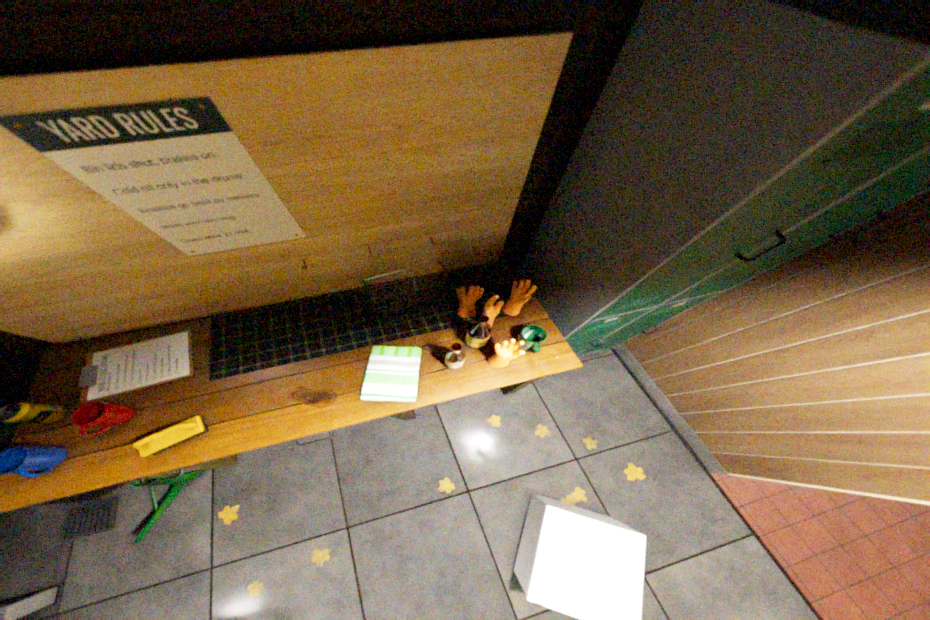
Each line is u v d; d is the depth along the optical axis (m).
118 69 0.443
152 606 1.310
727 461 1.486
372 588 1.347
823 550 1.437
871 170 0.515
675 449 1.670
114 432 0.897
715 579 1.374
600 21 0.617
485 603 1.323
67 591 1.333
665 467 1.621
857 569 1.400
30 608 1.238
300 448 1.658
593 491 1.558
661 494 1.553
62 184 0.570
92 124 0.495
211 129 0.545
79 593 1.330
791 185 0.493
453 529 1.466
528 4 0.562
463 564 1.395
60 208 0.611
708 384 1.434
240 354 1.036
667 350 1.593
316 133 0.599
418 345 1.061
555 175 1.003
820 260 0.921
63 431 0.897
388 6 0.516
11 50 0.458
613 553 1.212
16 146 0.498
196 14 0.470
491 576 1.373
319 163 0.660
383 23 0.536
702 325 1.357
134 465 0.850
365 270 1.092
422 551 1.419
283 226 0.800
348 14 0.513
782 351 1.100
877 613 1.319
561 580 1.166
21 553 1.404
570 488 1.564
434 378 0.996
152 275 0.850
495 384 0.986
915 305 0.782
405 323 1.107
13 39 0.448
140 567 1.380
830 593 1.354
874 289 0.839
